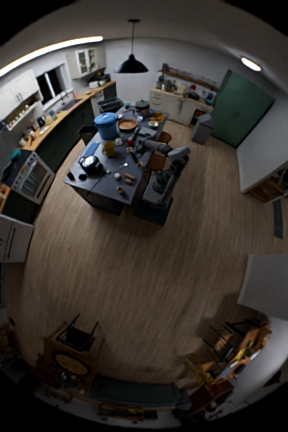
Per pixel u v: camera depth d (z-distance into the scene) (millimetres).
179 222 2186
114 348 1301
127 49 1340
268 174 1683
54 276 1641
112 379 855
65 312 1440
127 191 1275
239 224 2300
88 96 1951
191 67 1617
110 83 2281
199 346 1399
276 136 1373
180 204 2292
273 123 1387
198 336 1499
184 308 1714
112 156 1397
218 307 1729
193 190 2414
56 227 1923
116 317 1566
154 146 895
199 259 2014
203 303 1756
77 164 1325
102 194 1240
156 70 1941
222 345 1072
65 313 1432
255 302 1329
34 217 1907
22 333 844
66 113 1695
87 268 1789
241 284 1895
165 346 1405
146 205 1904
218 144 3005
